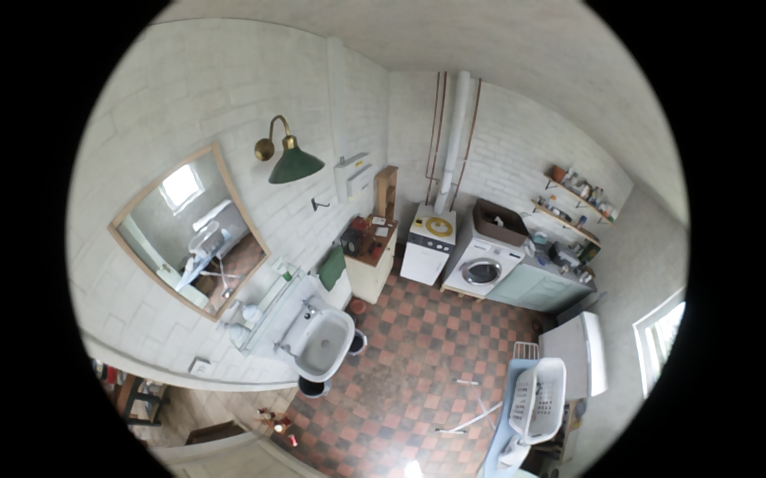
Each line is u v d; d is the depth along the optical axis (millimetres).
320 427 713
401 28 274
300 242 782
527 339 1192
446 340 1417
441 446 526
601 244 659
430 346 1385
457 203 1645
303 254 828
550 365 349
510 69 339
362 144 1058
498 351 1200
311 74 414
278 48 217
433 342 1415
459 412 792
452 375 1117
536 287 1167
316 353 809
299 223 741
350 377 1159
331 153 789
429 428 715
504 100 727
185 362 159
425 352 1342
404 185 1789
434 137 1277
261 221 520
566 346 609
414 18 193
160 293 138
